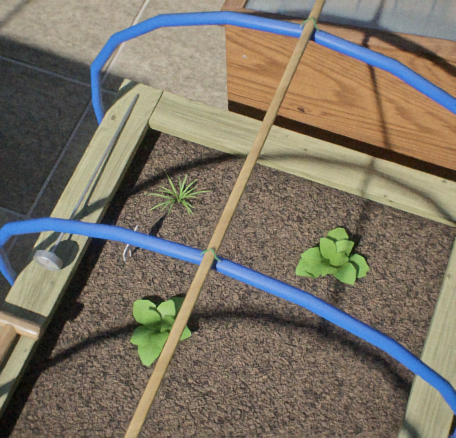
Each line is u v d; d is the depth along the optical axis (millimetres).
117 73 2384
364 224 1577
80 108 2333
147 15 2479
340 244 1532
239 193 1025
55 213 1536
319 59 1480
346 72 1484
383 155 1682
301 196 1608
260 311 1503
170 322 1464
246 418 1414
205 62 2395
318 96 1584
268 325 1490
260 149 1056
